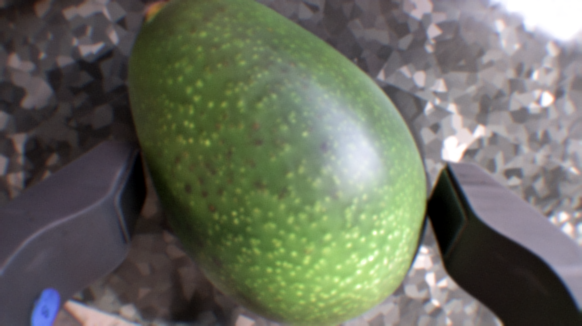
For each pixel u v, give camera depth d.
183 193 0.088
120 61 0.138
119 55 0.138
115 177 0.089
